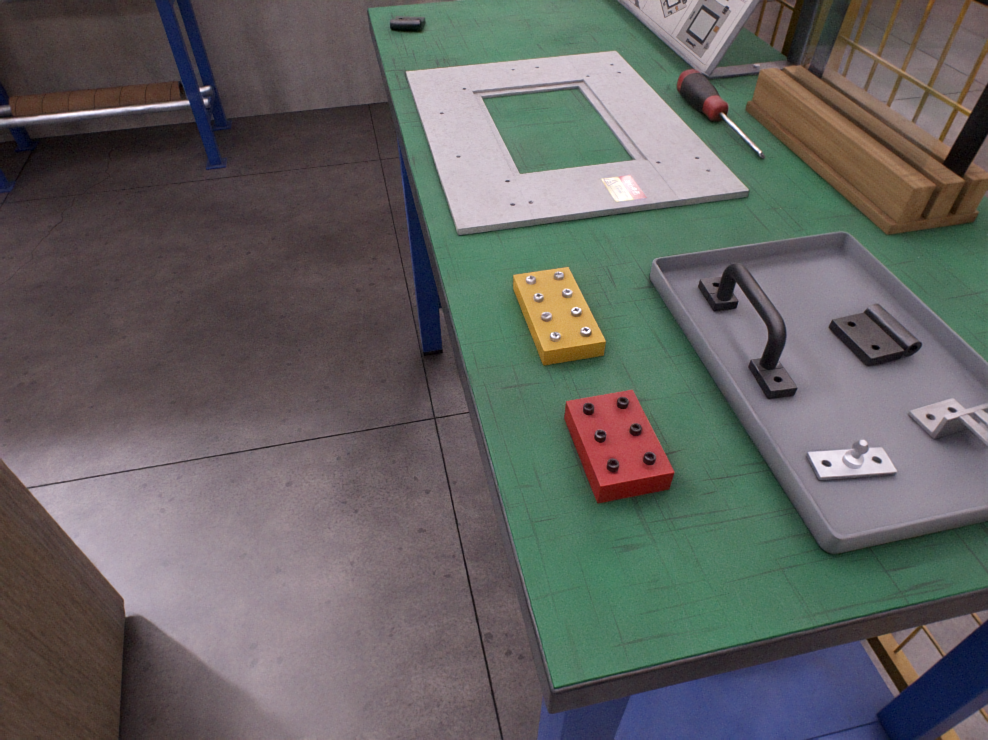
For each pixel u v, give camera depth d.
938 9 3.522
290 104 2.734
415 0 2.564
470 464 1.469
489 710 1.111
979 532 0.432
